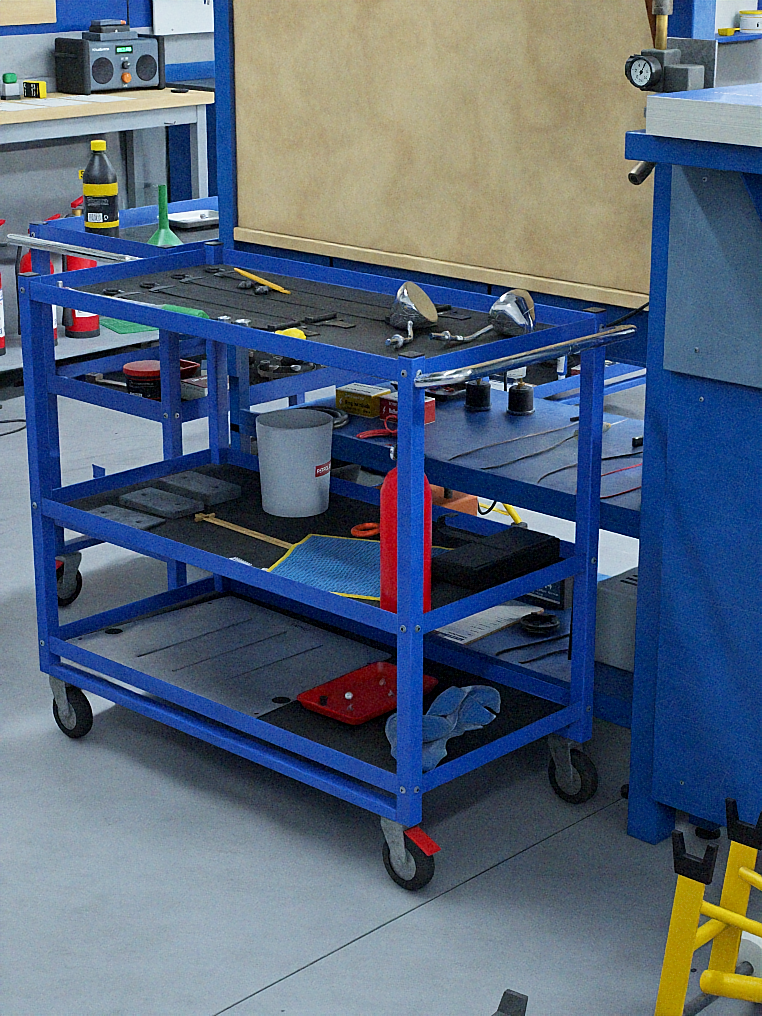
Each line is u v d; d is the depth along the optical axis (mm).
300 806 3433
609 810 3418
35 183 6455
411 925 3038
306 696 3408
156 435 5771
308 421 3641
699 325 2934
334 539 3442
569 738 3410
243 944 2984
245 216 3821
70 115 6008
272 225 3774
